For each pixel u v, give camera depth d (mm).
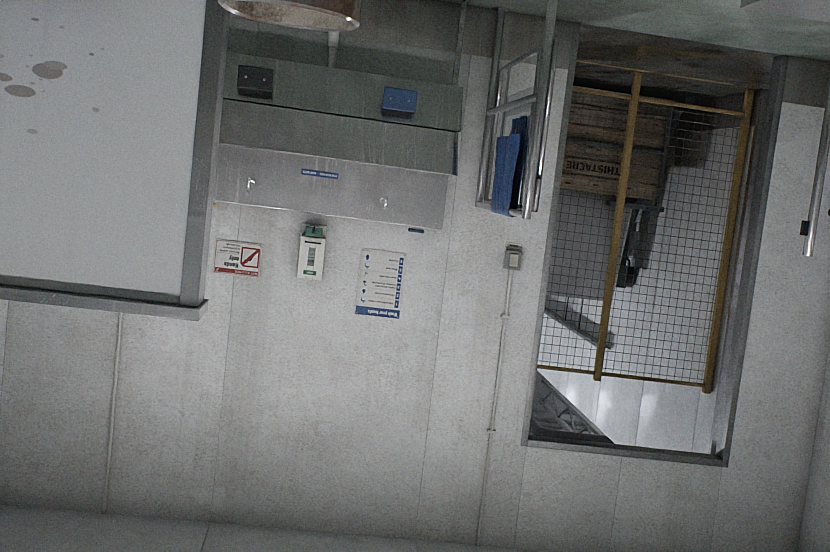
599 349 6694
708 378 6804
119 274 2074
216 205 4883
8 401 4921
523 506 5282
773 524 5454
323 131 4497
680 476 5362
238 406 5051
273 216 4962
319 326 5050
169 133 2053
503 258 5117
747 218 6591
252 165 4832
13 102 2012
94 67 2022
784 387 5370
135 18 2020
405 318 5095
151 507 5060
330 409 5106
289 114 4477
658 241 8201
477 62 4988
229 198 4837
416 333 5111
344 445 5135
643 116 7463
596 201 8530
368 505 5186
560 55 5028
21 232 2042
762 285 5291
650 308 8228
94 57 2019
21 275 2052
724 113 6632
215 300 4977
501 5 4835
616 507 5341
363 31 4905
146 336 4959
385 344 5099
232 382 5033
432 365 5139
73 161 2038
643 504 5356
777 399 5374
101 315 4923
